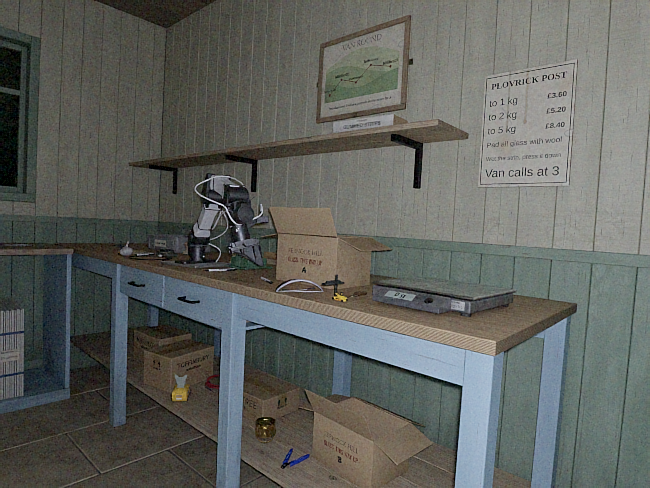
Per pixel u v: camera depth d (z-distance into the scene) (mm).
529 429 1418
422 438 1354
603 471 1272
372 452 1275
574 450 1329
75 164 2721
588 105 1301
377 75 1823
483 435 834
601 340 1279
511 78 1447
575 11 1322
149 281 1826
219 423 1447
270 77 2312
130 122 2962
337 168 1990
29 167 2529
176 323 2998
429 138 1586
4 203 2452
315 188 2084
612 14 1255
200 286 1552
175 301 1675
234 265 1835
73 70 2669
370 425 1536
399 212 1764
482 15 1524
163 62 3105
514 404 1451
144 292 1859
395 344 995
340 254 1354
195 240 1794
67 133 2672
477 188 1540
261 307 1324
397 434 1336
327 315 1087
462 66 1578
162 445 1929
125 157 2955
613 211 1259
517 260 1446
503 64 1476
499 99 1475
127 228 3001
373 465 1281
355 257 1420
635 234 1222
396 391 1772
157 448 1900
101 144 2830
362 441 1304
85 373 2740
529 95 1408
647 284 1202
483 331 874
